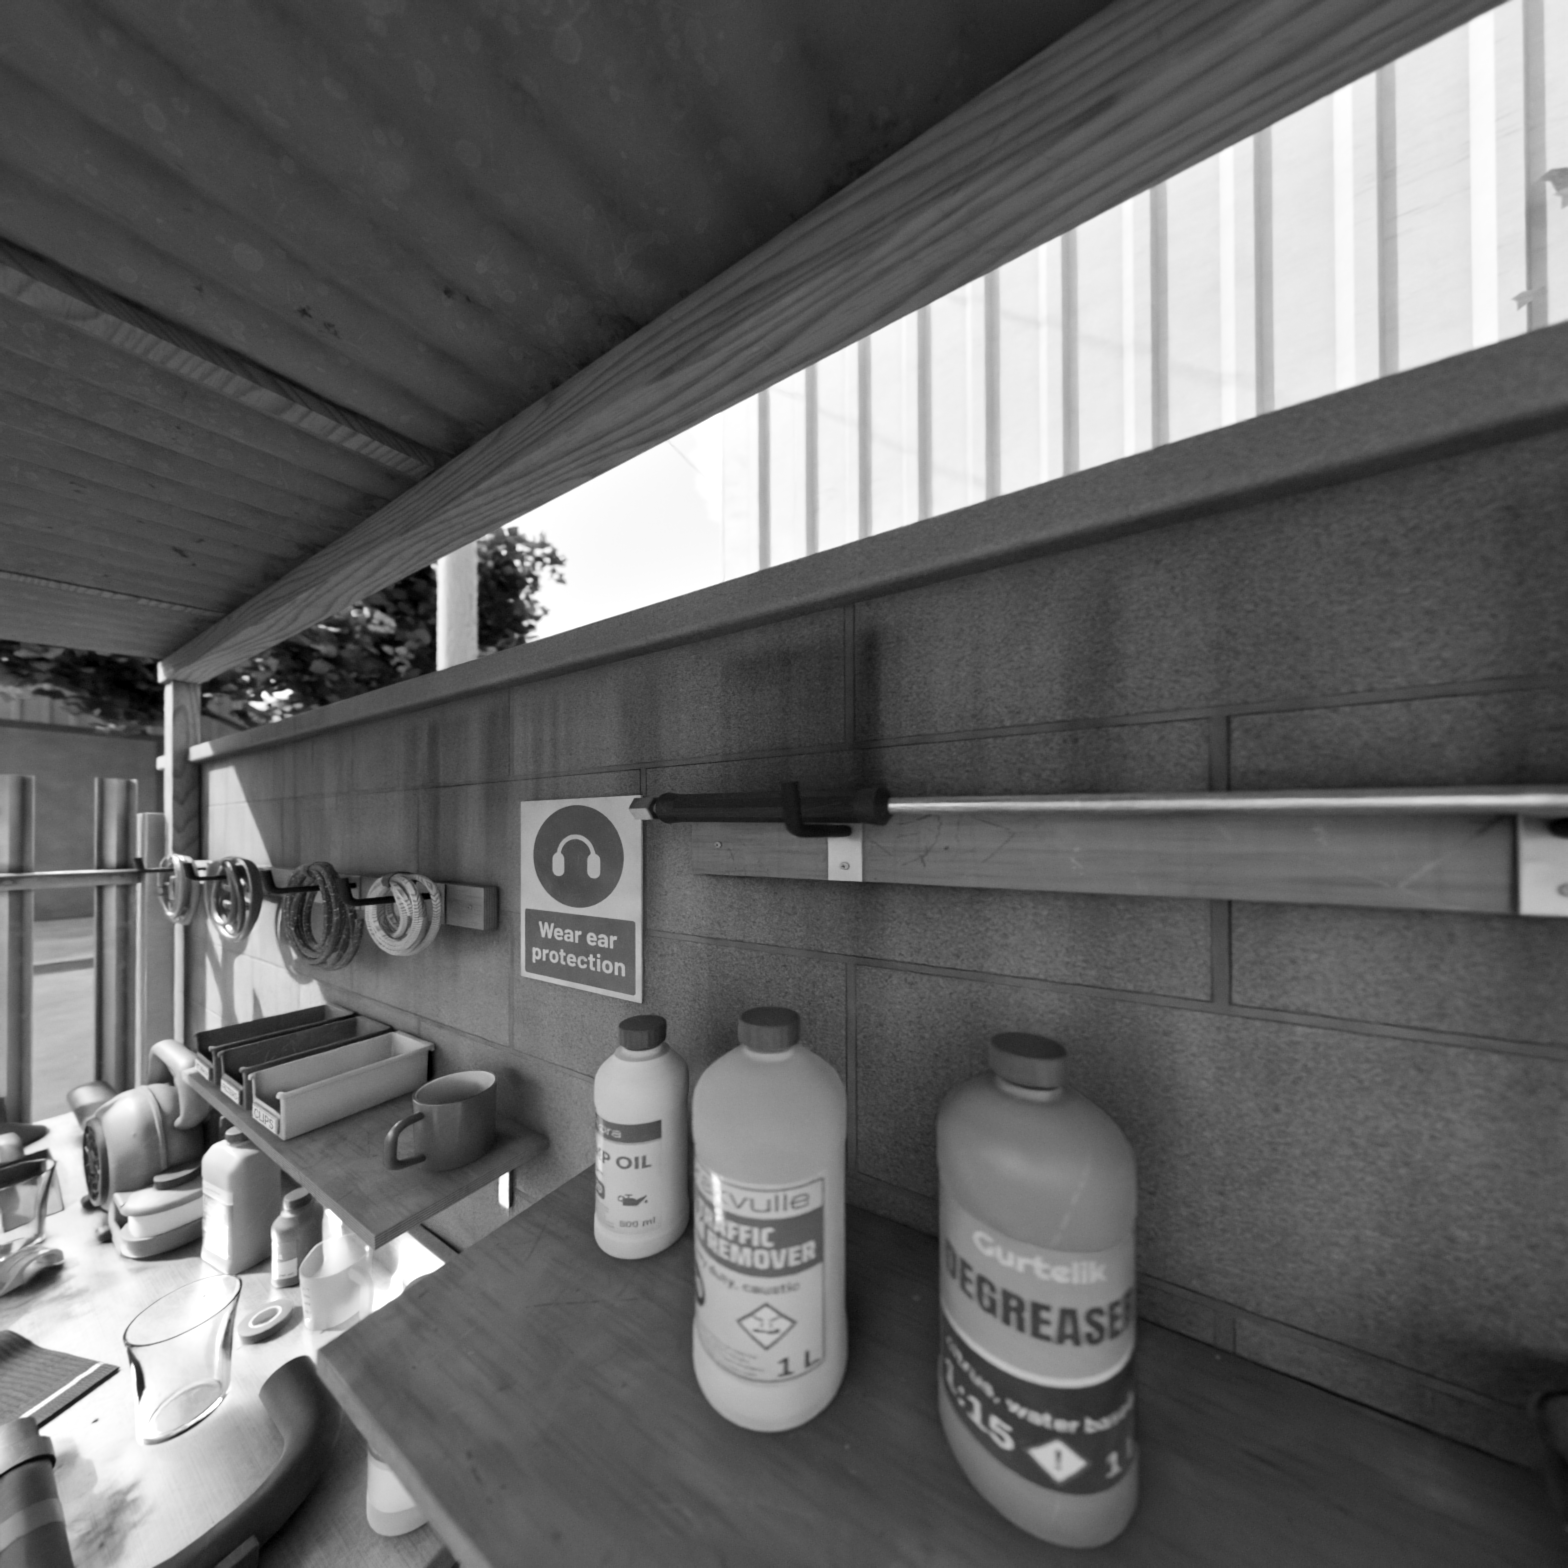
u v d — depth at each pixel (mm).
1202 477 278
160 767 1440
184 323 432
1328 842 256
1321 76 262
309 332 448
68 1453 530
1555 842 219
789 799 312
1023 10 277
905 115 317
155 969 1324
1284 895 265
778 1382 251
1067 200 313
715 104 312
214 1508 487
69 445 566
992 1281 223
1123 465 296
